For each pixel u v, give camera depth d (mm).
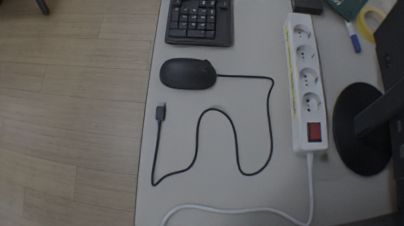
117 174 1327
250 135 528
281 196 473
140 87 1551
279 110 552
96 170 1329
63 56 1630
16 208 1173
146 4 1818
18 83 1534
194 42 605
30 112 1453
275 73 589
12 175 1263
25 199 1207
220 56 605
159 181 481
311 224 444
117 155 1373
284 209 461
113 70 1594
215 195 475
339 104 544
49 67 1593
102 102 1503
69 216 1198
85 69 1593
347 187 475
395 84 392
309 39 581
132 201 1266
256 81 580
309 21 603
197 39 602
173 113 545
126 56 1638
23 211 1171
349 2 671
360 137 510
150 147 513
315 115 503
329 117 545
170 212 452
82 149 1376
